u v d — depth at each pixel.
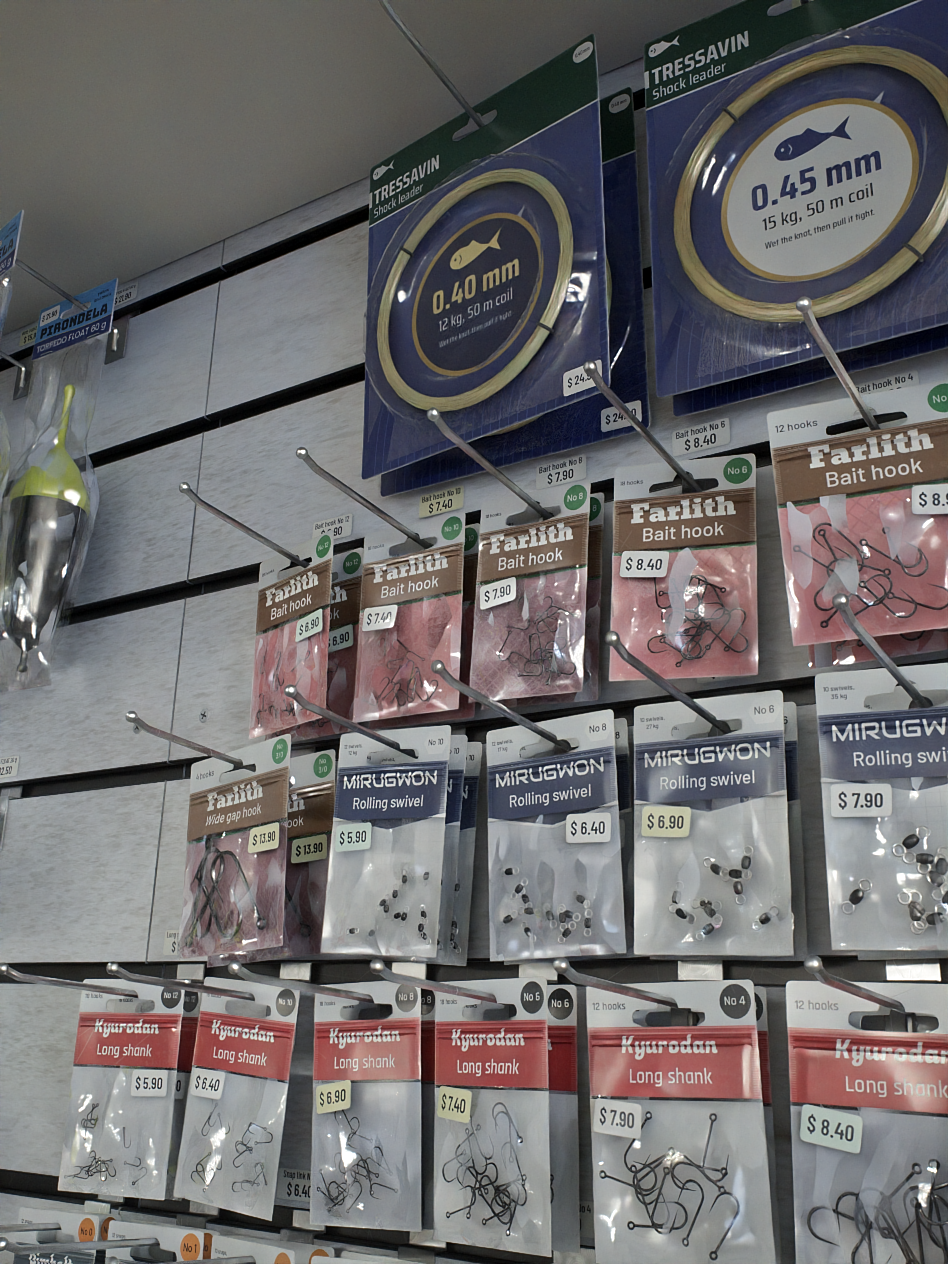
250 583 0.691
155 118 0.691
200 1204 0.595
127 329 0.829
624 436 0.578
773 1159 0.435
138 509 0.768
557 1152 0.482
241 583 0.715
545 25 0.620
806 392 0.531
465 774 0.558
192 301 0.799
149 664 0.720
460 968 0.560
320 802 0.598
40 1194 0.652
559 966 0.395
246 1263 0.521
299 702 0.503
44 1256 0.596
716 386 0.544
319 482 0.684
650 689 0.532
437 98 0.671
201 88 0.668
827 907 0.464
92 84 0.668
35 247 0.810
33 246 0.809
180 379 0.782
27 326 0.904
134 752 0.705
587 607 0.546
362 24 0.623
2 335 0.916
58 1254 0.592
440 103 0.674
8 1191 0.661
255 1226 0.568
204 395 0.764
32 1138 0.661
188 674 0.699
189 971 0.642
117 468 0.792
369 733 0.538
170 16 0.621
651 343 0.585
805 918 0.456
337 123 0.691
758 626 0.512
